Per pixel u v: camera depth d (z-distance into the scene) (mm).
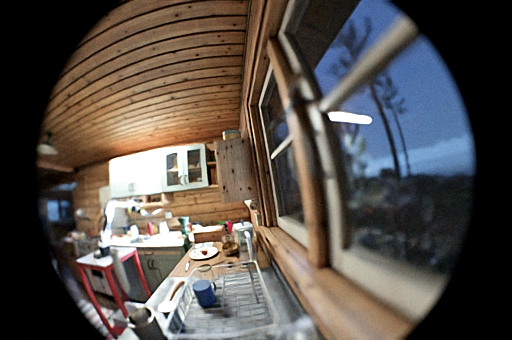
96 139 972
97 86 452
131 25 257
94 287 758
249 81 587
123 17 199
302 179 305
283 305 338
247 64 624
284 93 319
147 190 1342
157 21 303
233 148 817
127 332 151
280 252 385
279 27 284
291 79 306
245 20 422
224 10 352
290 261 317
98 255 553
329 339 143
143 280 793
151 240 1189
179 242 1152
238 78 855
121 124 947
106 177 1493
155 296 364
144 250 1015
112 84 514
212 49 569
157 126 1217
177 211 1644
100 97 544
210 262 717
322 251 261
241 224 733
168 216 1585
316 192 275
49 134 424
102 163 1499
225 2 312
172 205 1643
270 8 217
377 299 116
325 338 156
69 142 738
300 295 303
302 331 126
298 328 133
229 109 1249
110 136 1043
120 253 690
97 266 449
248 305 364
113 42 282
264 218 718
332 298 156
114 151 1402
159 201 1408
